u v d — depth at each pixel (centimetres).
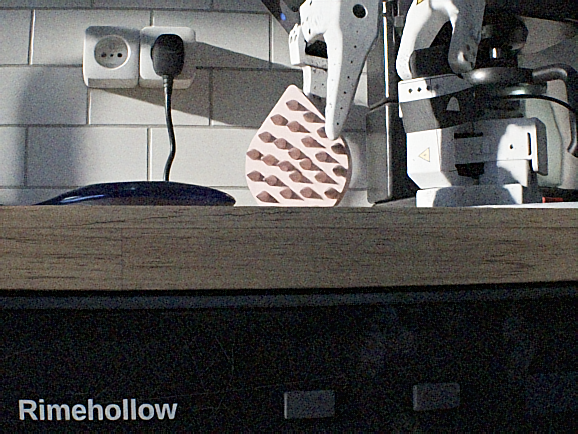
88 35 94.4
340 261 40.8
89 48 94.3
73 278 38.1
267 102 103.5
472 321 44.7
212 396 41.6
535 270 43.0
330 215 40.8
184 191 50.5
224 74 102.6
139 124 100.1
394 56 92.3
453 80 61.9
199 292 48.1
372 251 41.2
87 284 38.2
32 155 97.1
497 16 79.1
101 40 95.1
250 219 40.0
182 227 39.3
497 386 44.9
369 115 96.6
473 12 63.8
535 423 45.2
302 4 56.3
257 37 103.7
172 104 101.0
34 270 37.8
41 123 97.6
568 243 43.5
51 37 98.4
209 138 101.7
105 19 99.9
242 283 39.8
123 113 99.7
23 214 37.8
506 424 44.9
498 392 44.9
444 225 42.1
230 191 101.9
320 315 43.0
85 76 94.3
